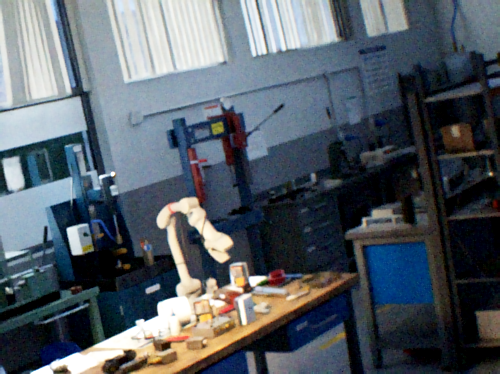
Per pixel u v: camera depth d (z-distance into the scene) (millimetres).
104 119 7140
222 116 7398
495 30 10226
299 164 8674
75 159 6714
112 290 6332
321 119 8966
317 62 9003
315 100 8925
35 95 6804
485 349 5659
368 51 9640
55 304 5957
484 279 5201
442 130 5306
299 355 6615
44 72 6866
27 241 6768
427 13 10649
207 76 7927
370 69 9633
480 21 10341
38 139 6893
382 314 7083
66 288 6664
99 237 6792
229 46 8205
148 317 6461
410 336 5733
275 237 7890
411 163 9004
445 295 5379
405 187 9439
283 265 7892
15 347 6478
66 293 6314
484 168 5856
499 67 10302
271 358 6715
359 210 9186
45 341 6645
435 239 5356
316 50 9010
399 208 5910
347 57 9368
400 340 5728
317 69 8993
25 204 6779
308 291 4608
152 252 6651
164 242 7456
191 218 4628
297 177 8639
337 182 8145
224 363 4101
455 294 5364
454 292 5366
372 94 9617
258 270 7640
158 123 7506
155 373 3907
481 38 10386
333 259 7967
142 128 7388
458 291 5363
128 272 6735
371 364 6009
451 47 10710
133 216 7261
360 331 6800
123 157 7237
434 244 5368
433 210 5326
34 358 6574
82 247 6508
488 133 5489
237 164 7559
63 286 6682
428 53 10560
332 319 4648
